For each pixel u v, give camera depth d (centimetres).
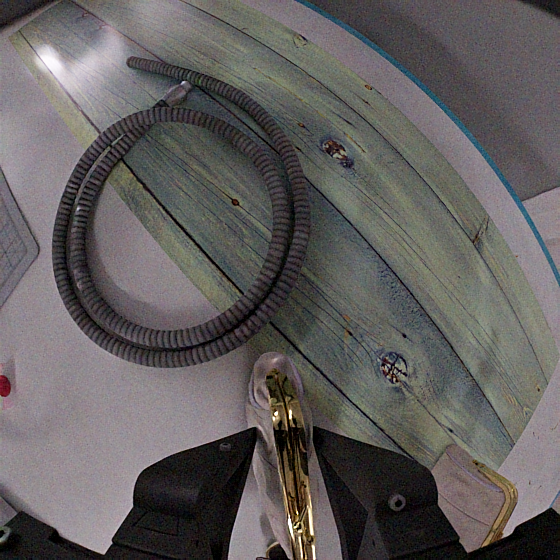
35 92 17.3
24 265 15.9
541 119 38.2
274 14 22.1
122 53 18.8
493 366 20.8
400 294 19.9
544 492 21.6
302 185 18.2
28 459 14.2
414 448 18.9
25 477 13.9
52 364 15.9
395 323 19.6
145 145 18.3
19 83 17.0
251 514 16.8
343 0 50.8
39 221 16.7
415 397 19.3
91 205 17.0
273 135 18.6
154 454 16.4
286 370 14.7
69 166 17.5
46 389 15.5
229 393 17.8
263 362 15.5
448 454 18.0
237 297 18.2
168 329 17.6
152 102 18.7
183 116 16.9
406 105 22.7
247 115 19.7
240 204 18.9
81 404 16.0
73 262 15.8
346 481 6.7
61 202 15.8
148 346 17.3
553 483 22.0
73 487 14.7
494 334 21.1
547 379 22.2
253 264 18.6
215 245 18.3
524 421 21.1
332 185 20.0
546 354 22.4
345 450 7.9
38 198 16.8
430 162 21.8
